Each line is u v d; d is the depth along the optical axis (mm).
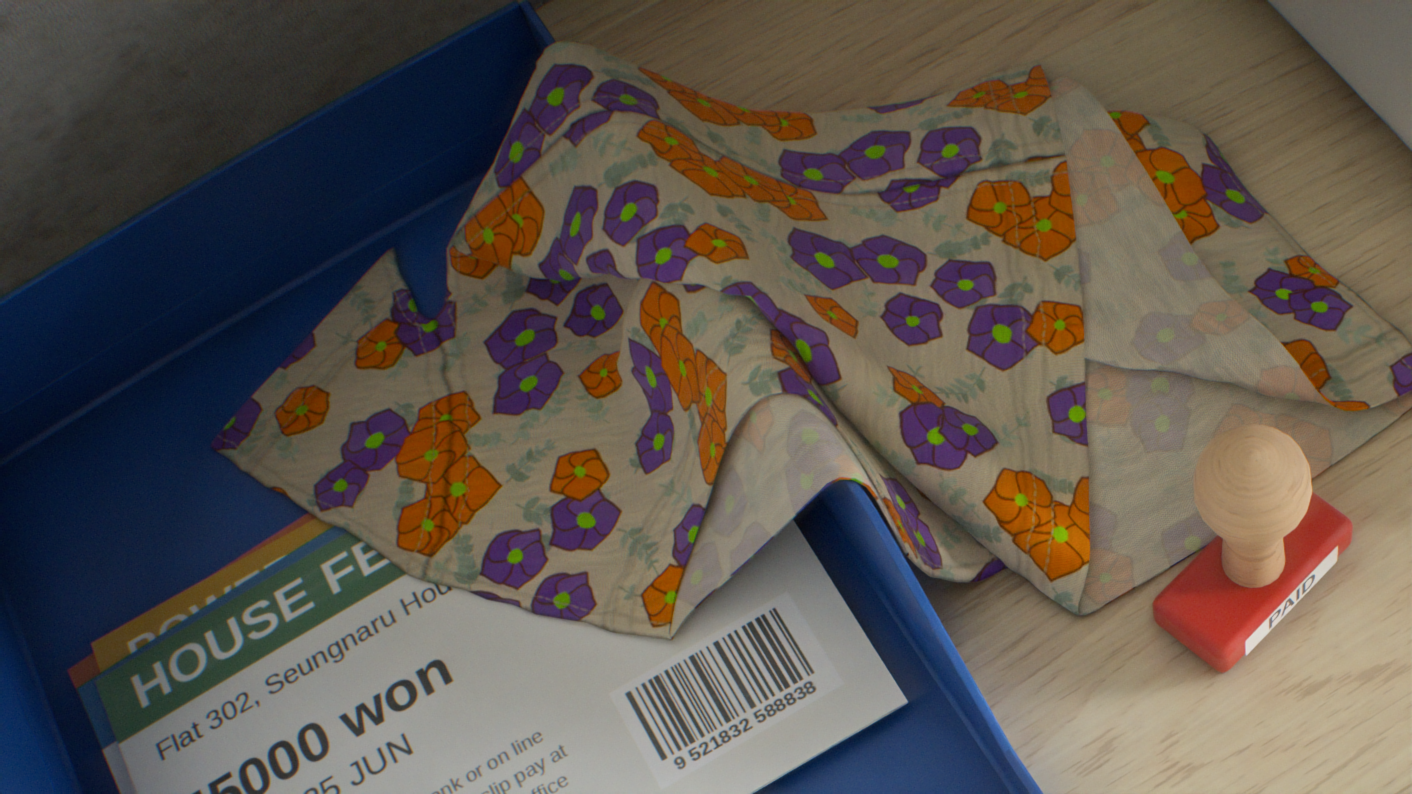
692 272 549
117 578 606
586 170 580
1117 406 592
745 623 575
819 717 561
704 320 553
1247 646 559
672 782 557
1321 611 573
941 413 567
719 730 562
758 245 569
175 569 605
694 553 576
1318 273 615
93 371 624
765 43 676
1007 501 569
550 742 565
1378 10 590
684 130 592
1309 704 561
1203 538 583
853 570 585
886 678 565
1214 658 555
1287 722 560
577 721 567
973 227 611
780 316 547
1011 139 617
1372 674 564
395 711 573
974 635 578
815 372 554
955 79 662
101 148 636
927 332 588
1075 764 559
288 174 610
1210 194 622
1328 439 593
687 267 550
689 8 686
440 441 609
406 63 604
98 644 593
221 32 629
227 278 628
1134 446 592
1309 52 656
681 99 605
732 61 674
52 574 609
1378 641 568
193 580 603
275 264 636
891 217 614
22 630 601
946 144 619
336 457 613
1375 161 636
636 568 581
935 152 619
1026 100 625
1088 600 578
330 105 600
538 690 572
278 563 598
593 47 601
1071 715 565
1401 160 635
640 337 580
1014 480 572
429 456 606
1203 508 522
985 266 604
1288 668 566
